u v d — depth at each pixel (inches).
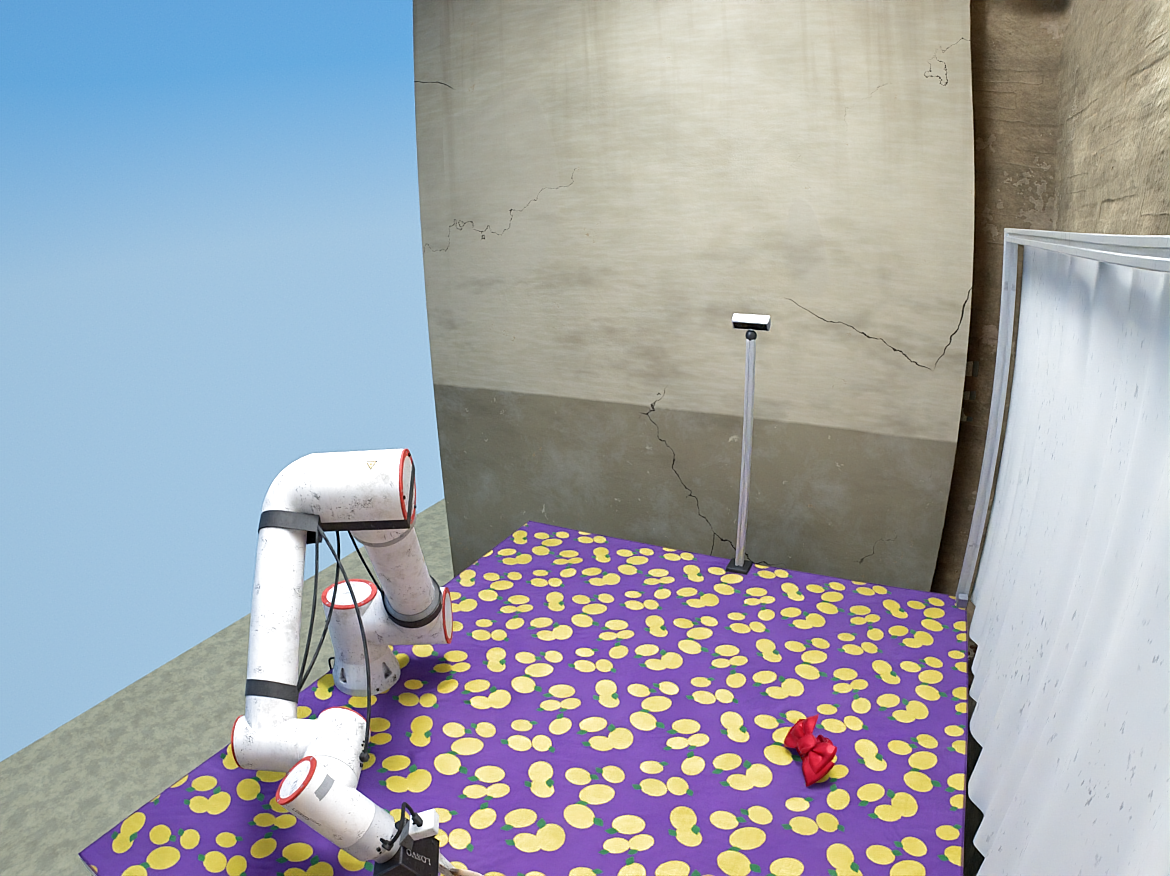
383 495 38.24
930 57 54.24
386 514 38.75
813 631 57.91
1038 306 43.02
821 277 67.48
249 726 31.90
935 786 38.10
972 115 54.20
